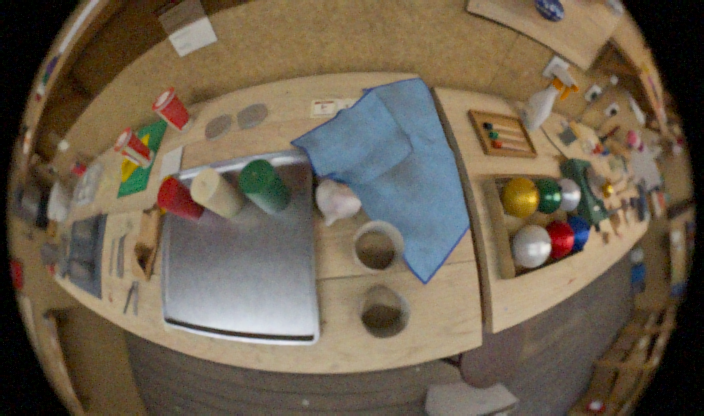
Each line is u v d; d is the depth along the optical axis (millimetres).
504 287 321
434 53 370
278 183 270
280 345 266
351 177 332
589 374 697
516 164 400
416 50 367
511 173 392
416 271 296
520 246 287
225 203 279
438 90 464
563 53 234
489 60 360
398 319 271
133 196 345
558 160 410
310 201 310
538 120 387
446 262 301
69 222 327
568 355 861
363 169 337
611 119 366
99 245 300
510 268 300
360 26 311
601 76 220
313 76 425
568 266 322
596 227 320
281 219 319
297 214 321
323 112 384
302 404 916
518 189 297
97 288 263
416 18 286
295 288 289
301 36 322
